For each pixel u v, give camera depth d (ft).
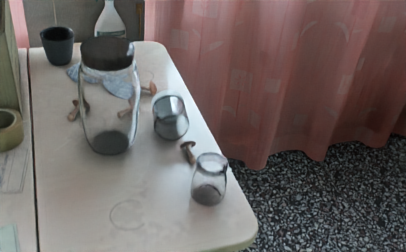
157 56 4.319
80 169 2.989
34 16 4.892
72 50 3.985
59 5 4.907
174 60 5.287
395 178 6.904
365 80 6.605
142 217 2.717
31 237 2.520
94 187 2.873
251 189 6.408
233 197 2.928
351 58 5.806
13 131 3.020
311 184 6.613
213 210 2.821
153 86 3.742
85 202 2.765
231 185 3.016
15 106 3.237
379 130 7.086
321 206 6.276
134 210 2.754
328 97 6.282
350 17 5.586
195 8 4.779
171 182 2.980
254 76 5.757
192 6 4.797
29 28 4.956
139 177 2.986
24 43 4.470
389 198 6.538
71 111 3.486
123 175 2.986
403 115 7.513
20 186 2.811
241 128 6.346
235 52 5.650
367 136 7.252
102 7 5.081
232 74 5.850
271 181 6.581
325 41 5.914
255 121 6.076
